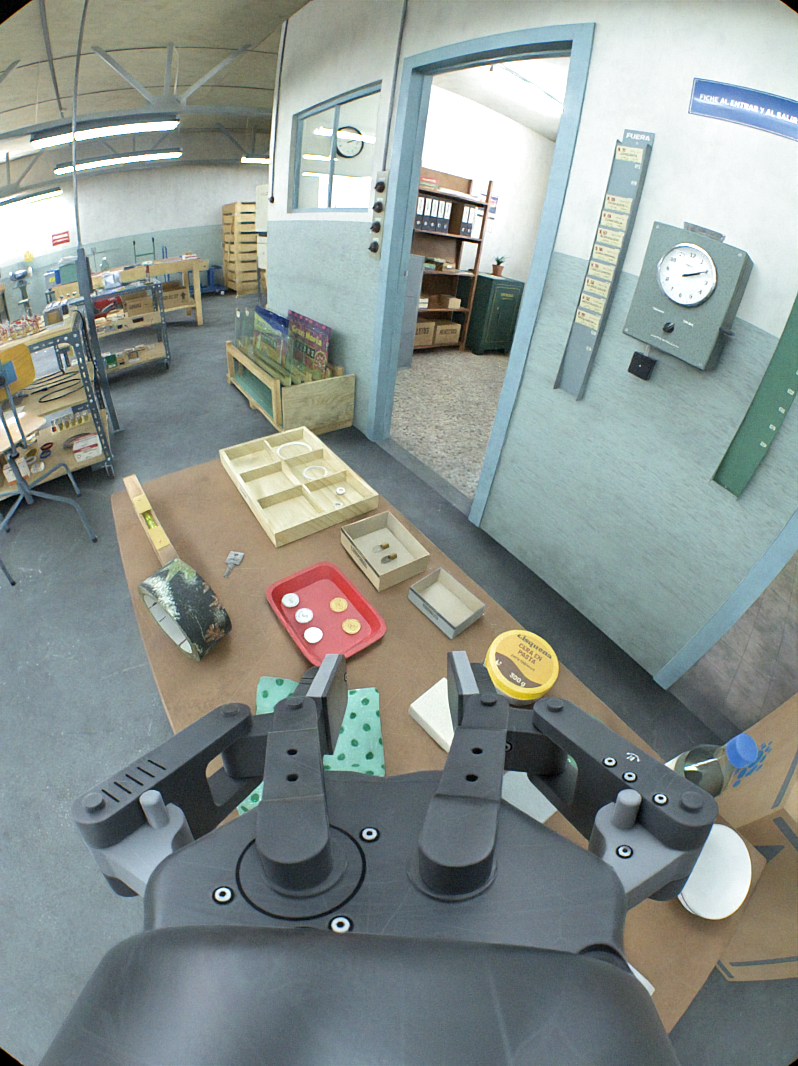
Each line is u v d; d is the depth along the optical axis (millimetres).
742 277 661
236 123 3985
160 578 389
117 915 618
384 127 1379
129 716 1057
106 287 2503
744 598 1010
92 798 59
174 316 4739
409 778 80
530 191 3637
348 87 1390
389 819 67
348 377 2317
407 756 394
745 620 1668
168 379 2986
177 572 398
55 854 675
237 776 100
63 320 1335
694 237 681
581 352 1189
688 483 1081
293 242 2381
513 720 106
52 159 3005
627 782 68
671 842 54
